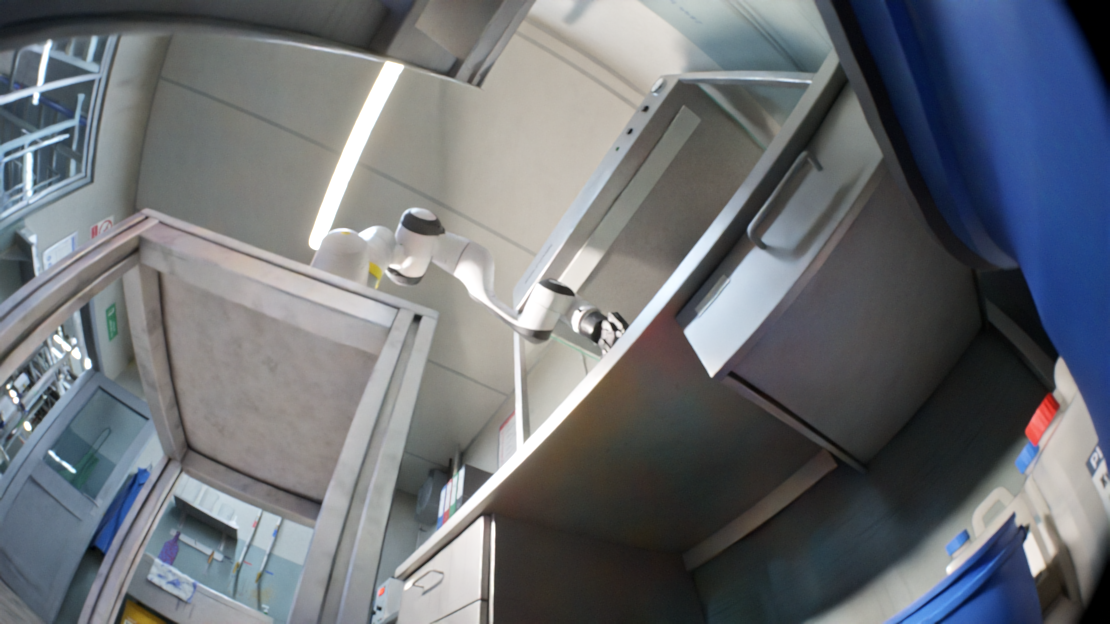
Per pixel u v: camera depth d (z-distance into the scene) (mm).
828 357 433
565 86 1790
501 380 2780
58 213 1223
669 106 1000
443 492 2284
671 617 761
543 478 736
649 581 834
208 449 535
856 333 413
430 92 1803
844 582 532
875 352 432
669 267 1277
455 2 469
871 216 327
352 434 249
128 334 2504
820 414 493
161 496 444
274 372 440
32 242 964
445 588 770
